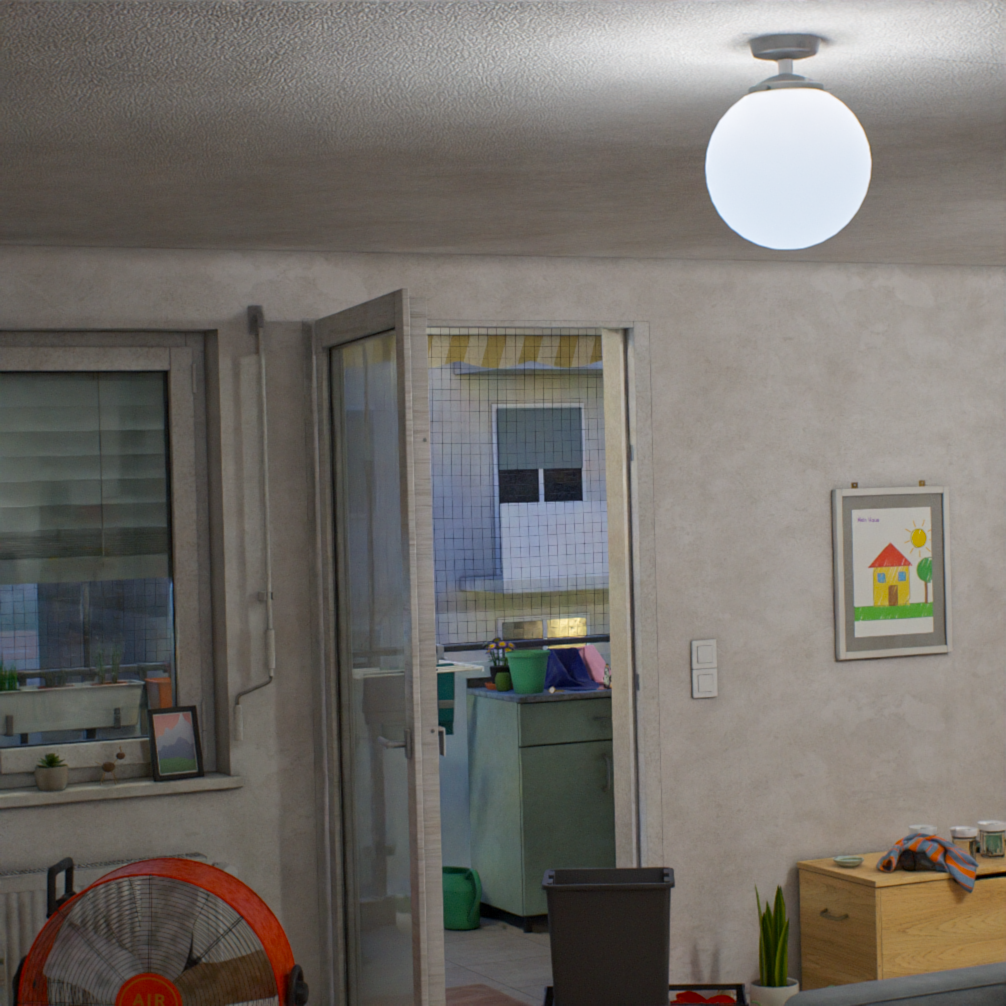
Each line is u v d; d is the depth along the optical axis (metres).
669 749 6.978
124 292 6.223
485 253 6.653
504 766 8.485
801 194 3.381
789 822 7.169
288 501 6.432
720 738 7.058
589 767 8.489
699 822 7.024
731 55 3.599
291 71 3.635
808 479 7.202
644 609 6.939
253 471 6.386
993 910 6.973
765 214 3.409
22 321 6.099
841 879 6.940
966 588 7.473
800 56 3.475
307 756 6.456
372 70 3.646
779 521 7.154
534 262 6.775
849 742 7.269
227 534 6.352
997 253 7.082
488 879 8.638
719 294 7.058
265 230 5.897
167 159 4.573
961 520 7.465
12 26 3.224
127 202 5.243
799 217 3.403
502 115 4.133
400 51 3.491
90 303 6.181
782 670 7.158
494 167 4.820
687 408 7.007
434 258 6.632
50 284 6.132
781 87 3.435
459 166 4.791
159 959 5.619
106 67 3.558
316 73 3.659
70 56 3.459
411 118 4.139
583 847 8.477
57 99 3.837
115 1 3.078
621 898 6.152
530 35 3.392
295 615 6.441
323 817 6.477
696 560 7.021
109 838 6.202
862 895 6.841
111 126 4.138
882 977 6.793
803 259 7.110
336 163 4.696
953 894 6.907
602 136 4.421
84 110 3.955
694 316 7.018
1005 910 6.993
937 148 4.712
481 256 6.699
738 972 7.086
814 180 3.375
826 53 3.603
